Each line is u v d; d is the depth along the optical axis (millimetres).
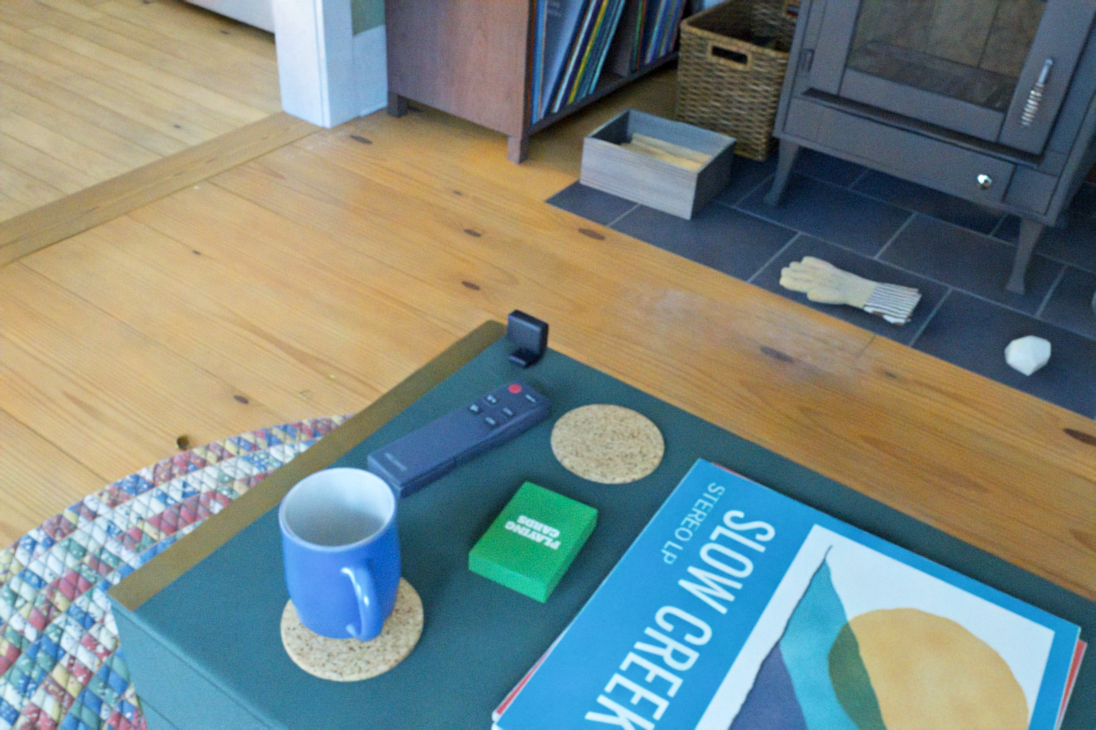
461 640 730
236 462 1479
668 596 754
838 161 2446
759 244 2101
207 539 788
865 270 2047
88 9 2909
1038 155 1853
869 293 1931
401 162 2284
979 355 1836
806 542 807
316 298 1835
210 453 1490
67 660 1197
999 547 1456
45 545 1332
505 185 2231
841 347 1826
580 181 2261
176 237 1966
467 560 790
